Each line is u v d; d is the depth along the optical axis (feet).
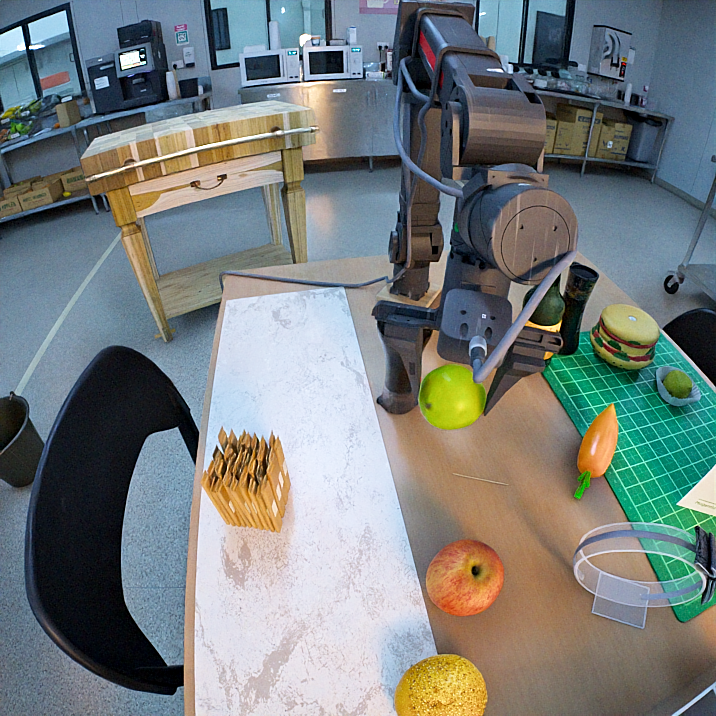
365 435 1.560
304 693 0.871
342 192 10.644
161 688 1.115
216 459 1.114
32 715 1.995
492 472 1.420
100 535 1.374
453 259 1.017
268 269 2.573
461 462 1.460
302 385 1.770
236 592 1.092
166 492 3.917
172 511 3.751
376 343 1.988
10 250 9.426
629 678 0.815
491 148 0.838
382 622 1.030
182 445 4.396
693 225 10.049
